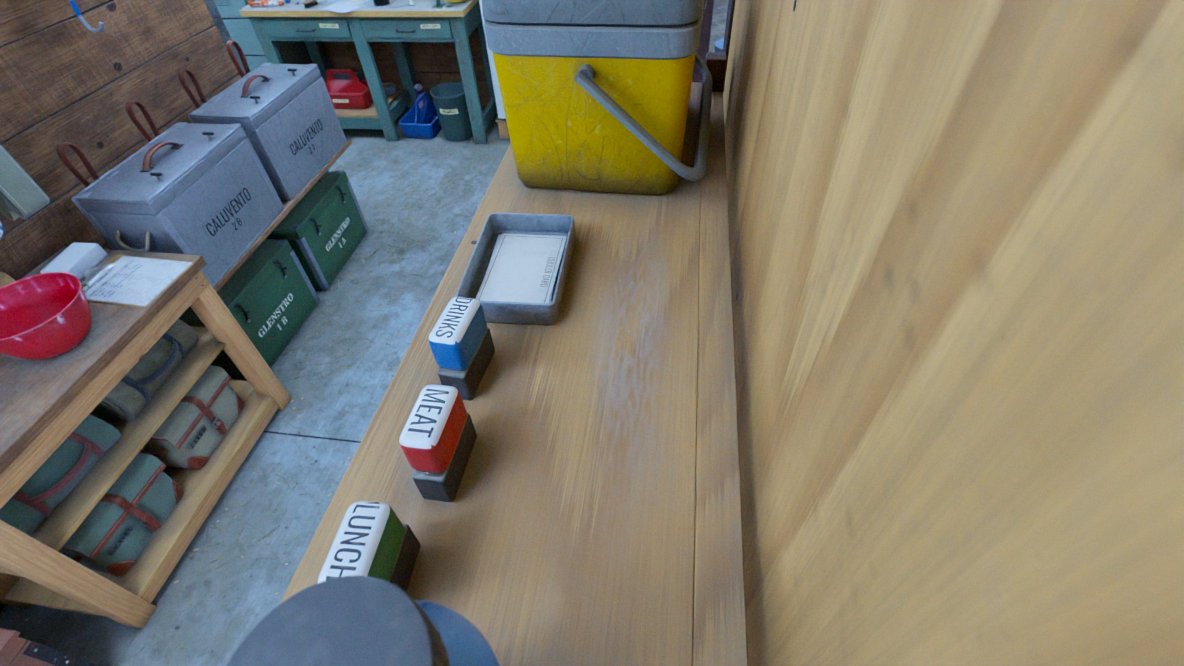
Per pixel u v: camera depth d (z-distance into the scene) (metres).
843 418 0.239
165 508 1.975
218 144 2.138
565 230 0.642
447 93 4.089
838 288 0.260
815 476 0.273
